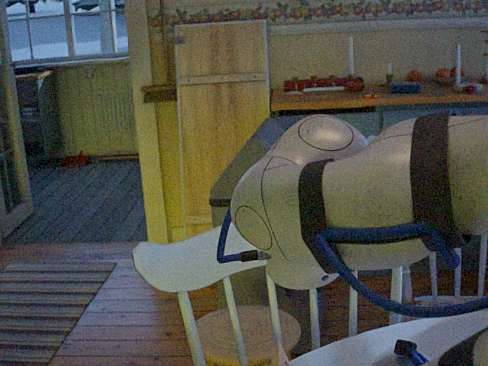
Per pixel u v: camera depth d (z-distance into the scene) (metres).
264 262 1.241
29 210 4.337
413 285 3.001
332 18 3.217
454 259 0.414
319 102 2.860
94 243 3.802
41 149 5.828
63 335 2.733
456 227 0.390
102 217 4.253
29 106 5.525
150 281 1.133
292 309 2.428
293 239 0.463
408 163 0.413
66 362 2.529
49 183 5.150
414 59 3.243
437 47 3.219
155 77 3.352
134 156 5.679
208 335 1.774
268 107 3.208
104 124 5.801
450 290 2.918
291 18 3.230
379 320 2.709
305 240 0.430
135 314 2.908
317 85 3.149
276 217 0.464
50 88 5.672
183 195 3.253
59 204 4.587
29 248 3.778
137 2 3.236
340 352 1.078
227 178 2.332
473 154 0.398
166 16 3.266
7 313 2.954
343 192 0.420
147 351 2.589
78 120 5.868
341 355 1.068
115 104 5.746
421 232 0.392
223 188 2.344
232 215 0.506
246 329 1.794
